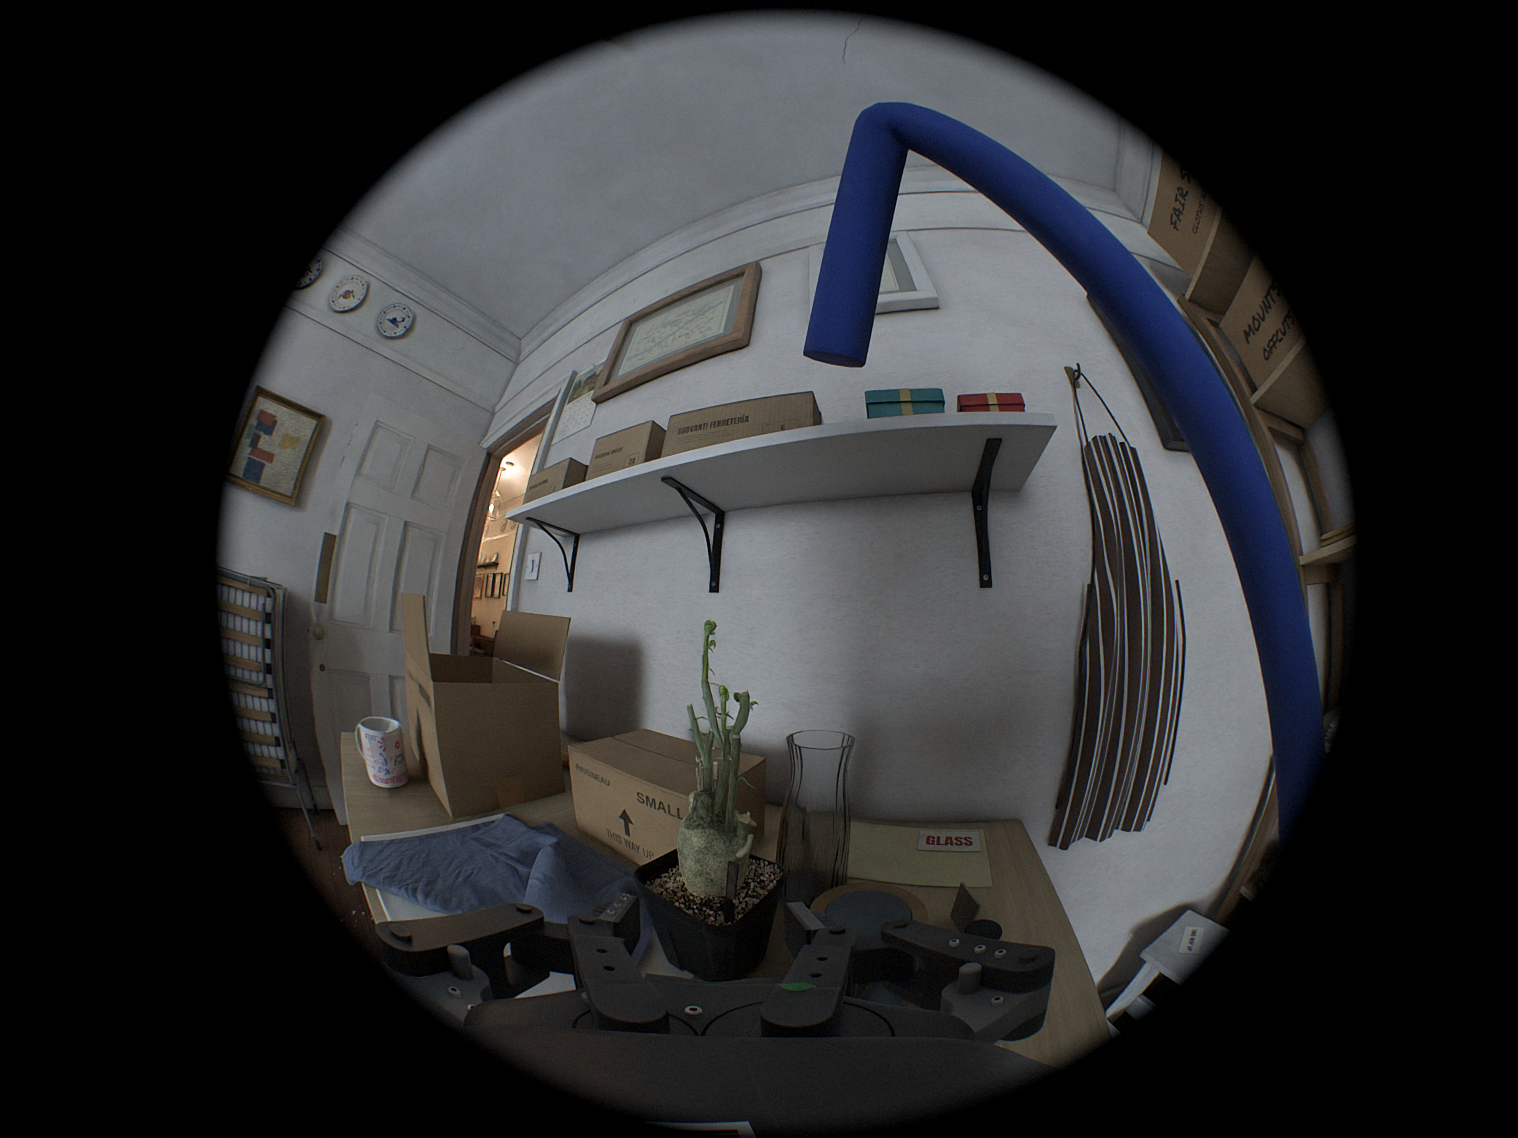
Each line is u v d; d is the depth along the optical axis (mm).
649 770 339
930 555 519
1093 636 381
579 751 351
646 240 1019
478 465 1328
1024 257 520
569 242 902
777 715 559
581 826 334
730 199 852
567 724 743
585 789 339
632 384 863
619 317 1054
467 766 282
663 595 687
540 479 680
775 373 697
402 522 920
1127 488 372
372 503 744
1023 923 158
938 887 259
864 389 612
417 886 87
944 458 418
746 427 470
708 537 625
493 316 1185
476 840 214
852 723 514
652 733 485
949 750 451
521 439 1335
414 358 854
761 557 622
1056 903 166
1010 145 344
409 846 130
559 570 845
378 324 522
